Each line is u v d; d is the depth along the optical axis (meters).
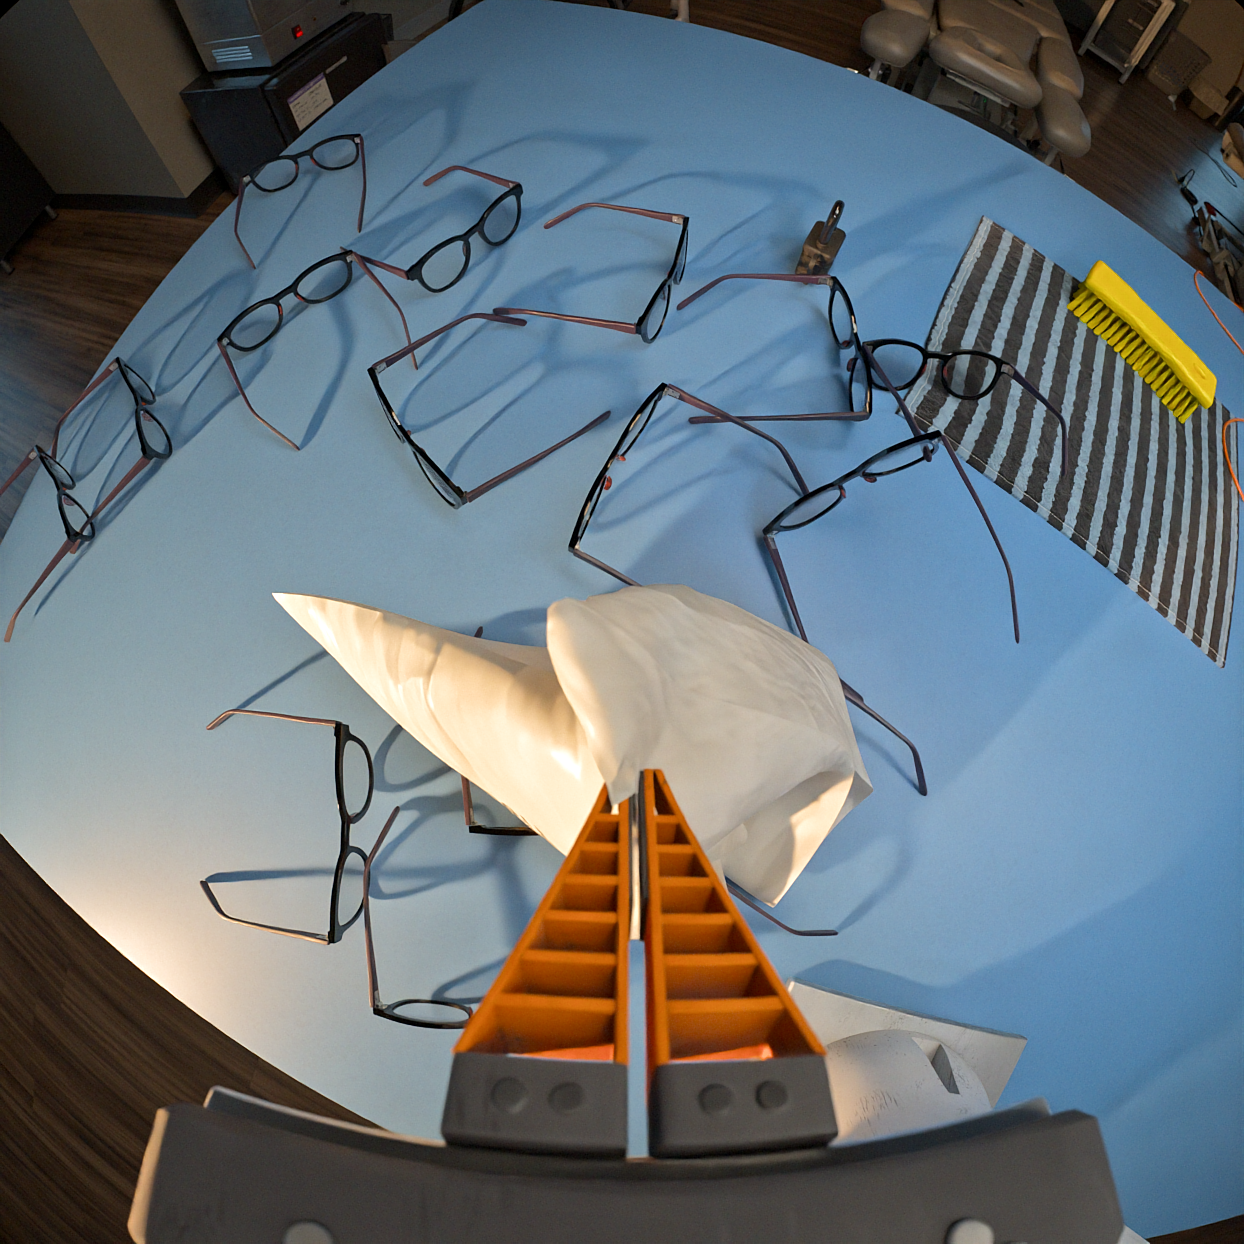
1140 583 0.437
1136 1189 0.308
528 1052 0.086
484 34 0.590
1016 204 0.548
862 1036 0.343
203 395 0.445
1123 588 0.439
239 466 0.431
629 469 0.439
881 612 0.424
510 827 0.377
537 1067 0.068
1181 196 1.860
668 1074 0.068
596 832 0.120
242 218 0.497
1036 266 0.517
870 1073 0.304
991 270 0.508
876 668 0.415
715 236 0.497
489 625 0.411
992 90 0.963
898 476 0.448
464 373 0.453
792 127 0.549
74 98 0.912
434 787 0.387
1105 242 0.550
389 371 0.452
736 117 0.548
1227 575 0.447
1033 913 0.378
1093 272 0.460
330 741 0.390
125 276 1.435
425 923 0.367
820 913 0.377
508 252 0.484
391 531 0.423
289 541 0.419
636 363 0.460
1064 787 0.400
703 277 0.484
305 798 0.380
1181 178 1.886
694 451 0.445
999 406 0.466
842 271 0.495
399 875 0.373
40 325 1.397
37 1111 0.862
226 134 1.185
